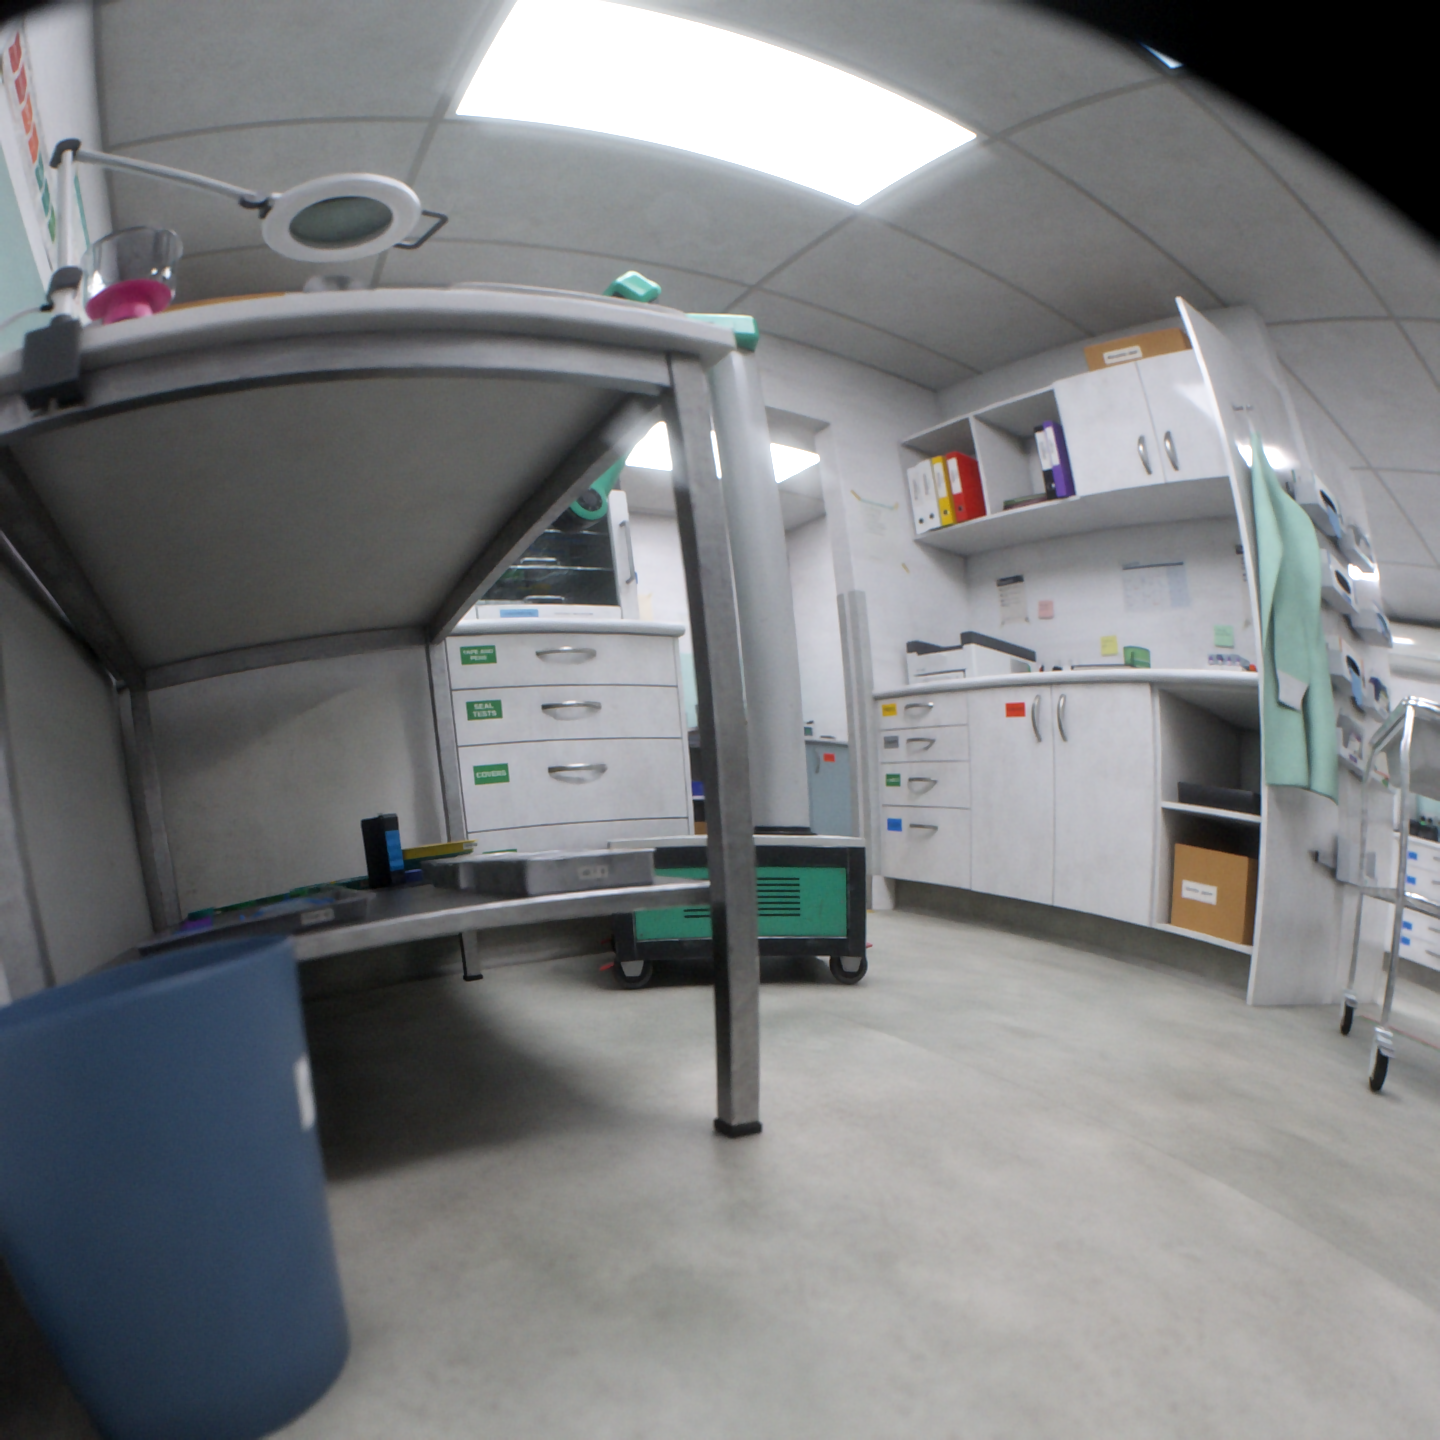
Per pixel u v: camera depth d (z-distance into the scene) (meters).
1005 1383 0.466
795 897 1.418
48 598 0.756
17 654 0.652
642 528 3.483
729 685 0.607
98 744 1.128
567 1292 0.610
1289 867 1.313
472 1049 1.251
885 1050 1.095
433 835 1.707
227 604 1.009
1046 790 1.867
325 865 1.665
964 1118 0.851
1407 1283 0.476
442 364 0.380
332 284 0.296
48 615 0.765
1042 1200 0.668
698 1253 0.642
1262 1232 0.581
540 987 1.656
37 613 0.713
